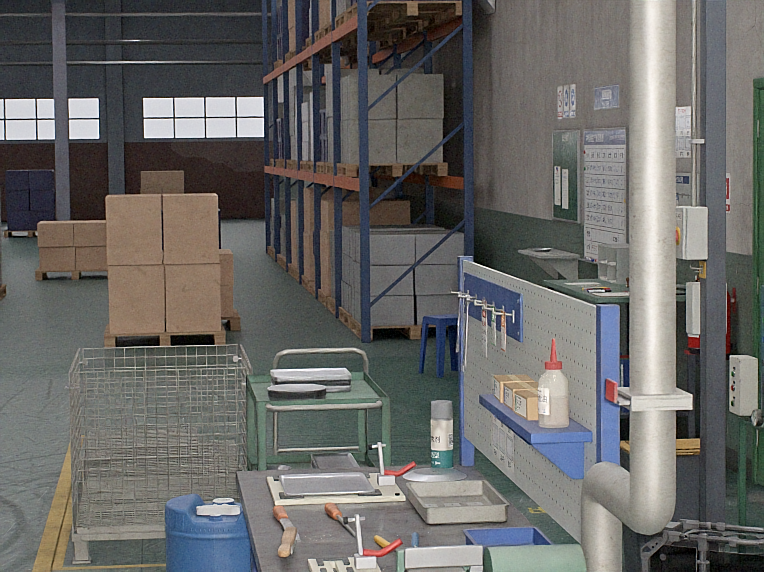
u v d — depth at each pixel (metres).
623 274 11.673
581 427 3.914
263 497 5.048
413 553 3.363
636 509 3.150
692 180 7.151
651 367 3.113
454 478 5.280
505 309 4.754
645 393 3.118
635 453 3.138
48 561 8.166
